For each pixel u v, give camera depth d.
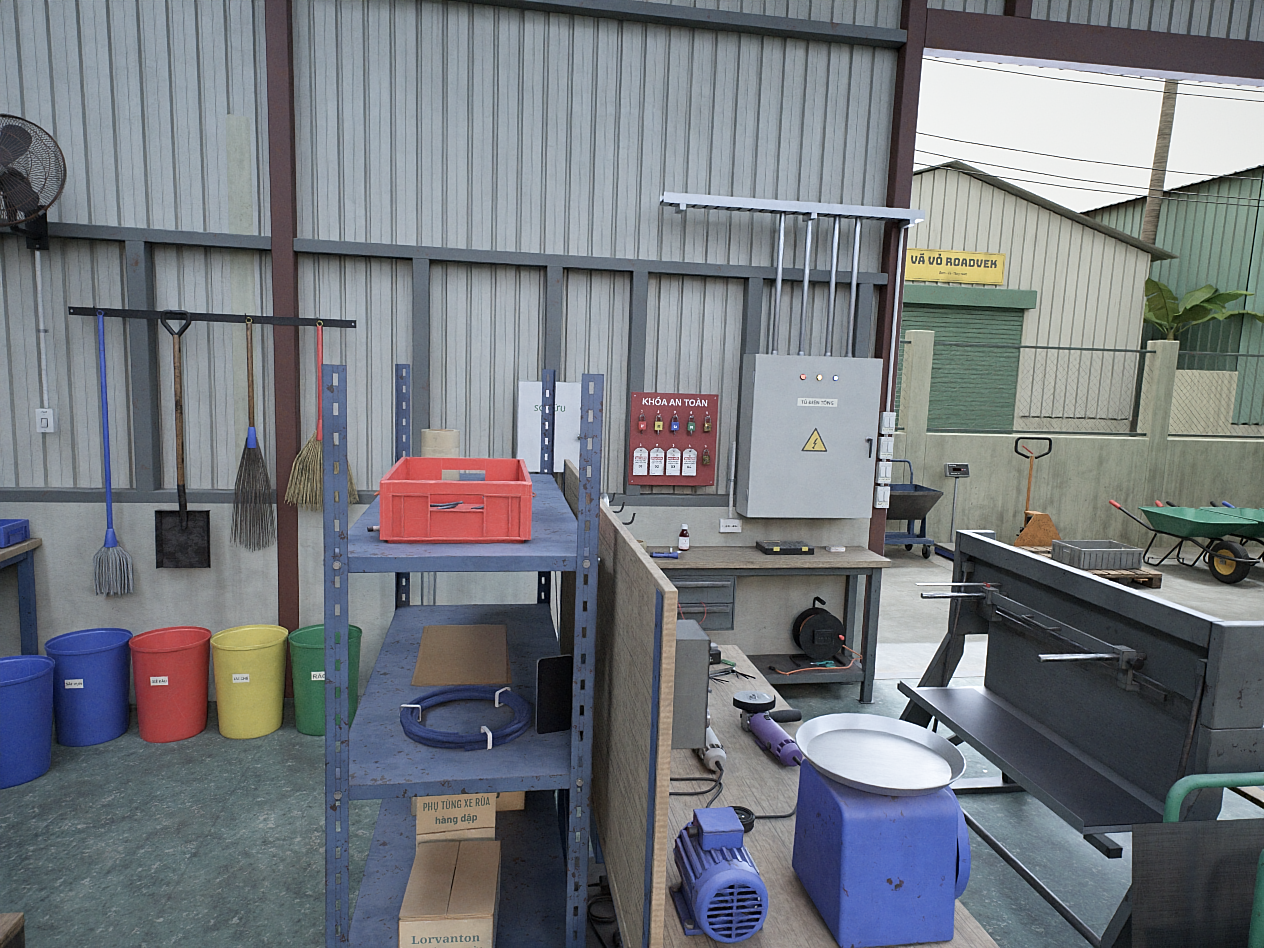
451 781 1.528
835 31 4.348
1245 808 3.570
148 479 4.075
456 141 4.203
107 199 3.979
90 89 3.910
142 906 2.683
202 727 3.911
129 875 2.837
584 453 1.486
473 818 1.907
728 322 4.556
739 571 4.307
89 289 4.016
